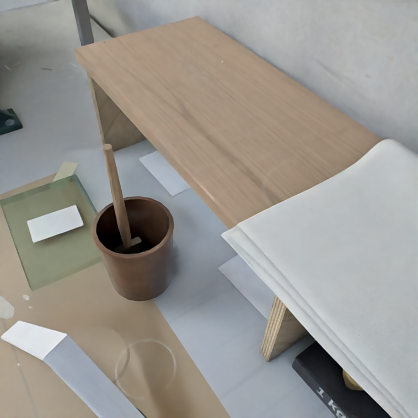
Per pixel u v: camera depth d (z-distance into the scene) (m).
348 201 0.340
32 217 0.564
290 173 0.375
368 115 0.427
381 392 0.242
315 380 0.396
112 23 0.917
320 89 0.469
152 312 0.471
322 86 0.465
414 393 0.239
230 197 0.354
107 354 0.438
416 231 0.323
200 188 0.367
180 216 0.569
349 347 0.257
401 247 0.313
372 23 0.380
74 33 0.933
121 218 0.425
